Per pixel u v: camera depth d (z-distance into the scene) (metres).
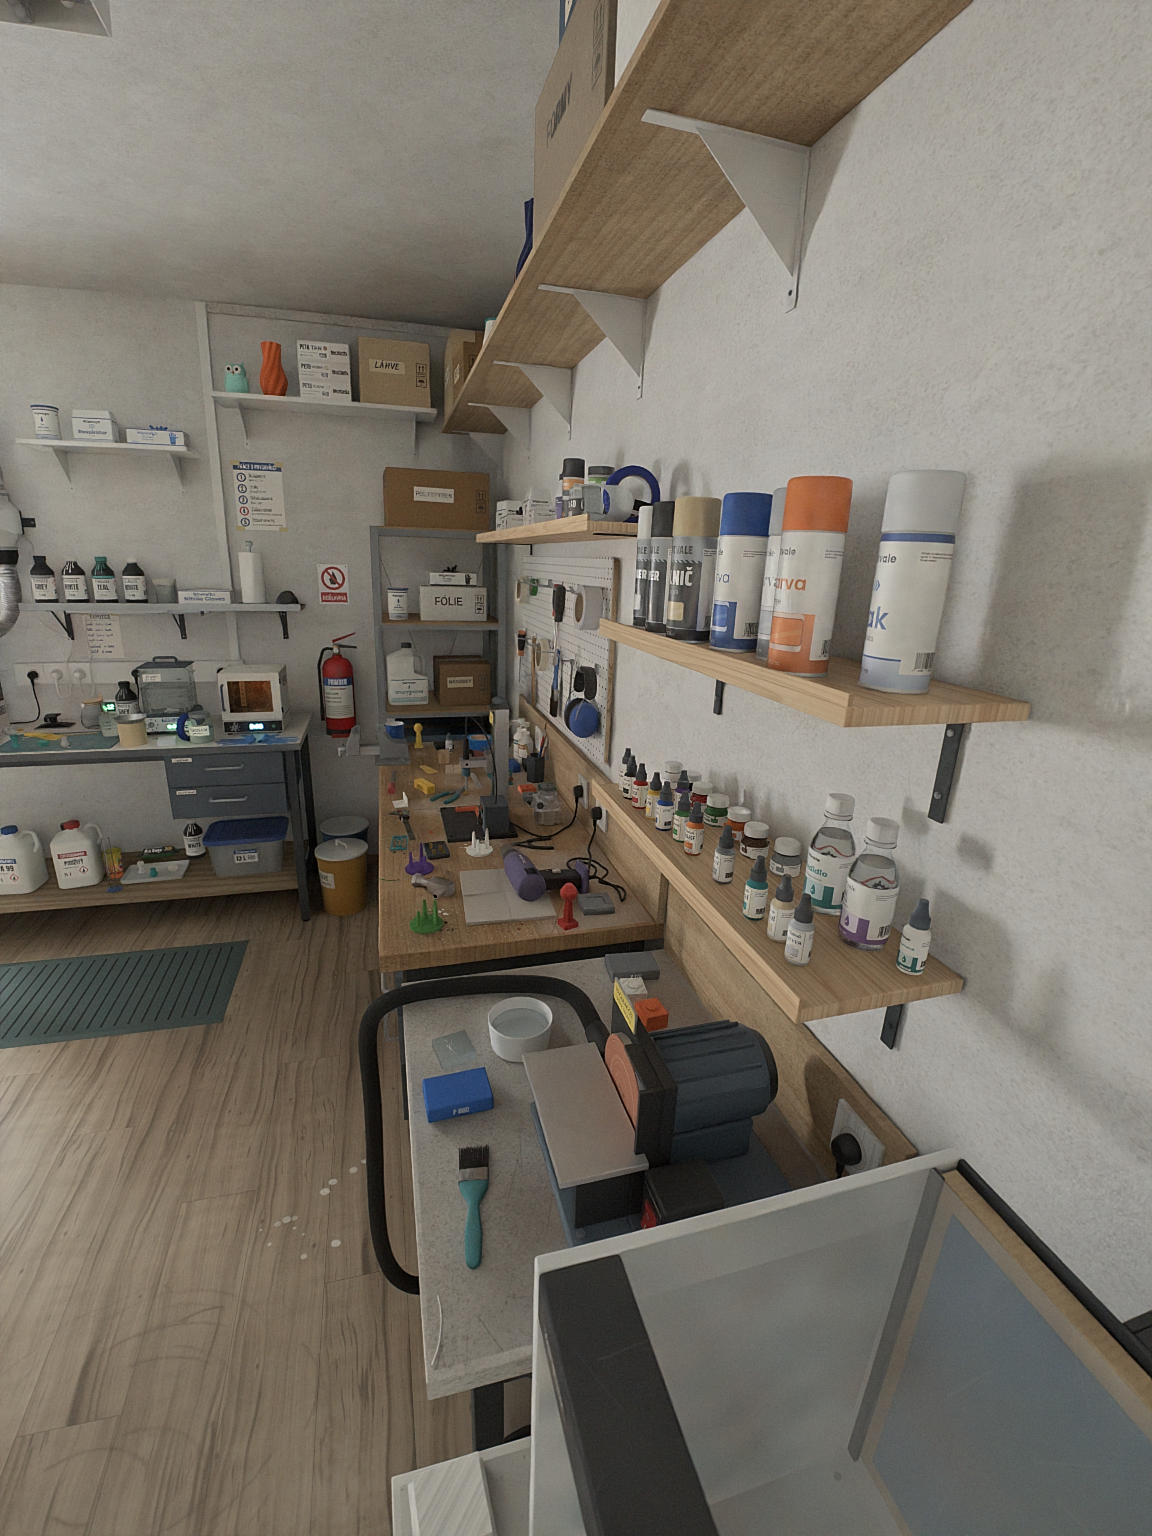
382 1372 1.372
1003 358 0.615
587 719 1.767
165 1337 1.410
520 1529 0.594
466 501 2.884
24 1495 1.135
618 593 1.679
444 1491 0.594
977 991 0.682
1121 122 0.496
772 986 0.681
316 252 2.291
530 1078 0.914
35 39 1.284
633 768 1.172
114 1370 1.342
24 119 1.544
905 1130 0.790
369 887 3.437
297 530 3.126
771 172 0.866
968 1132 0.699
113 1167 1.809
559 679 2.195
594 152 0.895
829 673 0.727
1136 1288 0.531
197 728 2.725
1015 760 0.629
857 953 0.736
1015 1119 0.642
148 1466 1.193
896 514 0.592
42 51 1.318
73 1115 1.970
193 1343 1.403
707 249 1.148
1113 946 0.546
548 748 2.393
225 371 2.738
